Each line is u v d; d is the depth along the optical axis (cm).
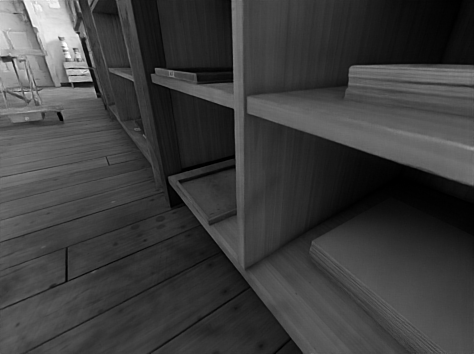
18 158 121.2
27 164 114.6
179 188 70.0
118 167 112.6
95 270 58.5
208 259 62.0
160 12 60.9
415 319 30.6
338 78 38.5
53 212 79.9
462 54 58.0
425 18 48.2
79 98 290.8
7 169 109.4
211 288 54.2
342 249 41.6
